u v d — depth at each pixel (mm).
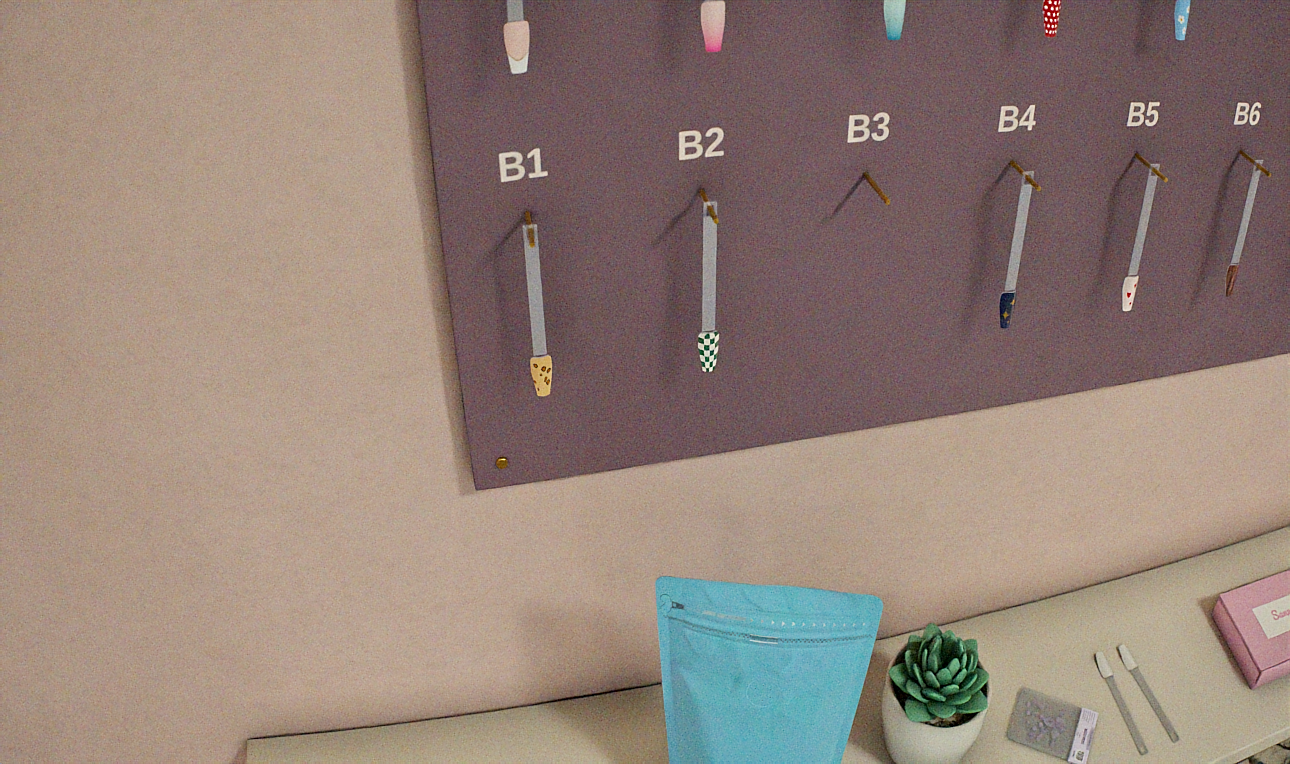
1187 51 617
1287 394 850
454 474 705
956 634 892
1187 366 777
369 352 640
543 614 796
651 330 657
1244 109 650
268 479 676
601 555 773
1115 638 880
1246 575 921
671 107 578
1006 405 775
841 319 682
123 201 546
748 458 750
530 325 637
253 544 703
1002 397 750
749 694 675
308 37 524
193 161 545
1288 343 792
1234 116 652
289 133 551
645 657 846
